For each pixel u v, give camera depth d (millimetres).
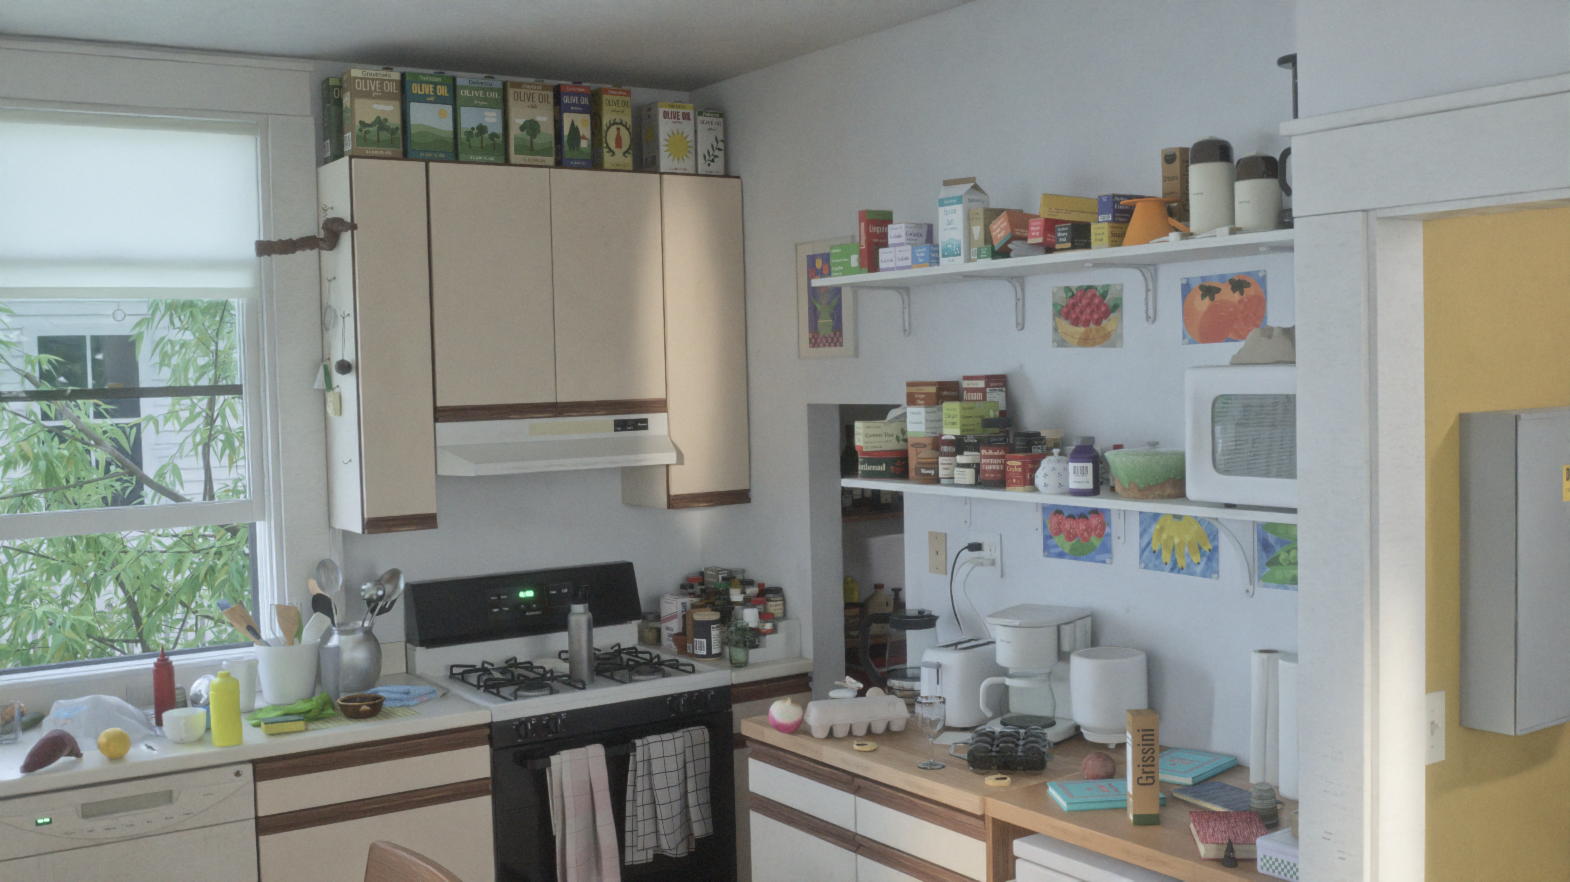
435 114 4402
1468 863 2554
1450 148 2200
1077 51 3682
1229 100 3311
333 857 3911
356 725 3961
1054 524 3821
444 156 4421
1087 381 3707
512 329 4502
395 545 4658
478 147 4487
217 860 3752
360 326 4248
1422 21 2250
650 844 4345
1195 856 2751
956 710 3745
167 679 3987
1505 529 2444
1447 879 2520
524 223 4515
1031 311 3858
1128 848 2846
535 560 4919
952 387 4055
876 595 5401
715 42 4413
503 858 4154
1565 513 2505
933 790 3301
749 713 4613
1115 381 3630
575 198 4606
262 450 4474
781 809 3830
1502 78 2150
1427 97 2211
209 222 4347
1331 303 2387
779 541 4857
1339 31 2370
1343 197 2356
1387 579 2367
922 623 4048
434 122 4401
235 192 4385
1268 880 2611
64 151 4126
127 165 4219
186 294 4314
